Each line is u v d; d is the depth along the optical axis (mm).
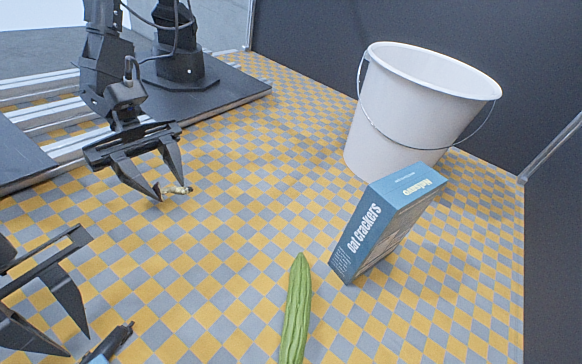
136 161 572
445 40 797
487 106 813
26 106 629
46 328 336
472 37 760
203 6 2726
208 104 706
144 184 436
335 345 388
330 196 614
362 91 621
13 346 261
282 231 516
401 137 566
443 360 403
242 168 623
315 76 1083
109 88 374
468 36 764
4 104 609
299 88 1010
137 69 424
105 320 354
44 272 286
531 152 805
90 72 450
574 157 646
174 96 701
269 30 1103
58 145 505
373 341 403
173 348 347
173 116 636
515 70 741
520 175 832
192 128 696
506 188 790
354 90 1020
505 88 771
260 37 1141
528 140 796
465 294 495
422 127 538
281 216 542
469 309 474
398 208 335
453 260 549
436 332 432
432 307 463
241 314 393
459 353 415
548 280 480
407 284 486
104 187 507
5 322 257
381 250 442
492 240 616
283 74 1077
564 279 447
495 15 713
